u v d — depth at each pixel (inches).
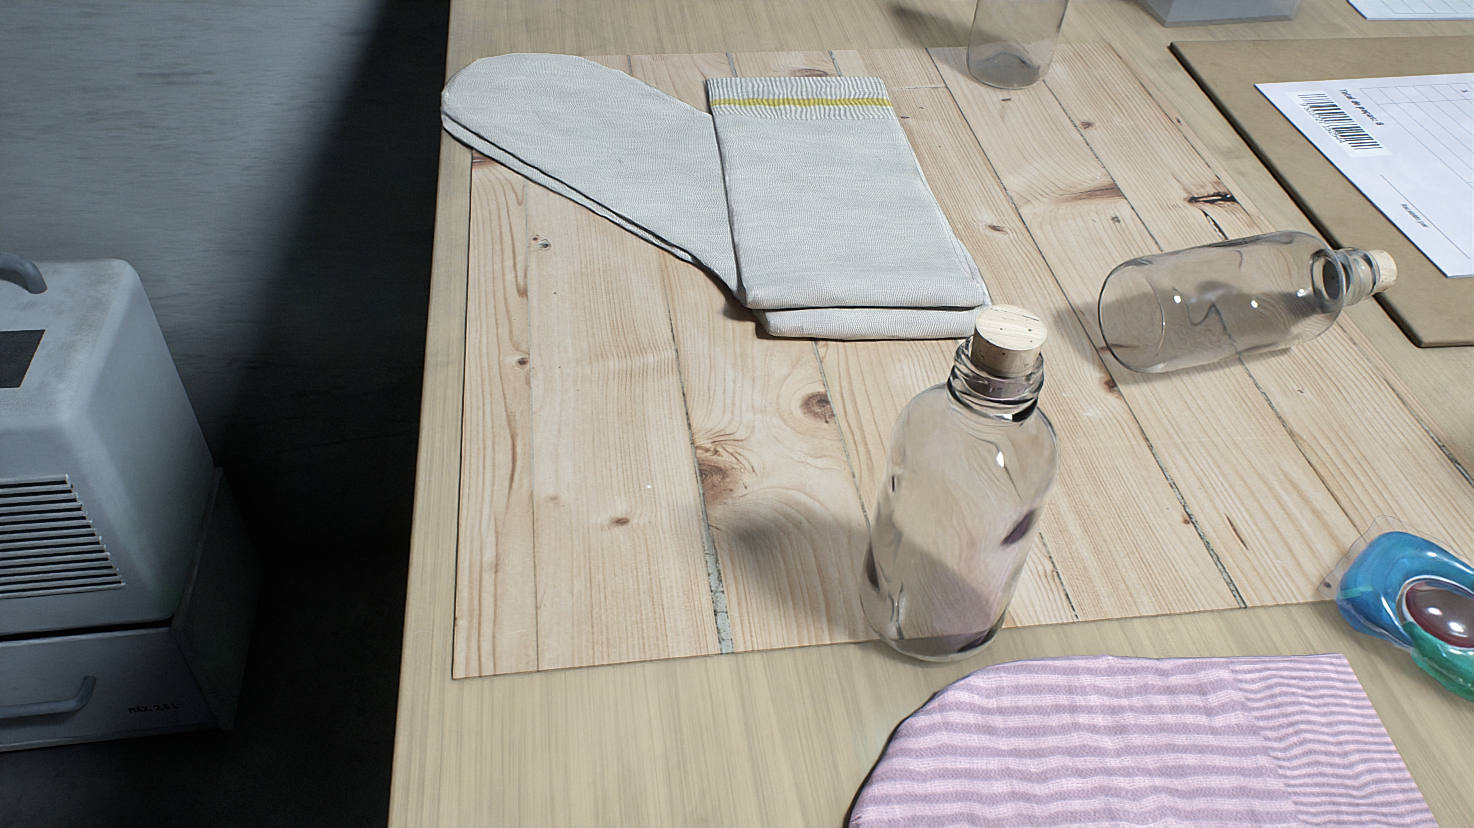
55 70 36.92
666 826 10.34
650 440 13.81
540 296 15.73
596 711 11.15
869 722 11.20
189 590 43.10
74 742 46.24
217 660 45.54
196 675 44.01
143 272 42.63
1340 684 11.58
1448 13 23.67
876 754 10.95
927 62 21.28
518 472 13.33
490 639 11.65
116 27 36.22
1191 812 10.50
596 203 17.30
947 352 15.26
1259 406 14.76
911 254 16.26
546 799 10.47
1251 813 10.52
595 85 19.73
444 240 16.64
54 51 36.50
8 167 39.03
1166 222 17.75
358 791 46.10
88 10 35.75
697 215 17.02
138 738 47.40
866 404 14.45
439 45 37.99
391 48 37.84
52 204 40.21
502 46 21.06
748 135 18.43
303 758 47.04
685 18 22.25
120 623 41.34
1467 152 19.32
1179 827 10.38
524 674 11.41
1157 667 11.62
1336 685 11.57
